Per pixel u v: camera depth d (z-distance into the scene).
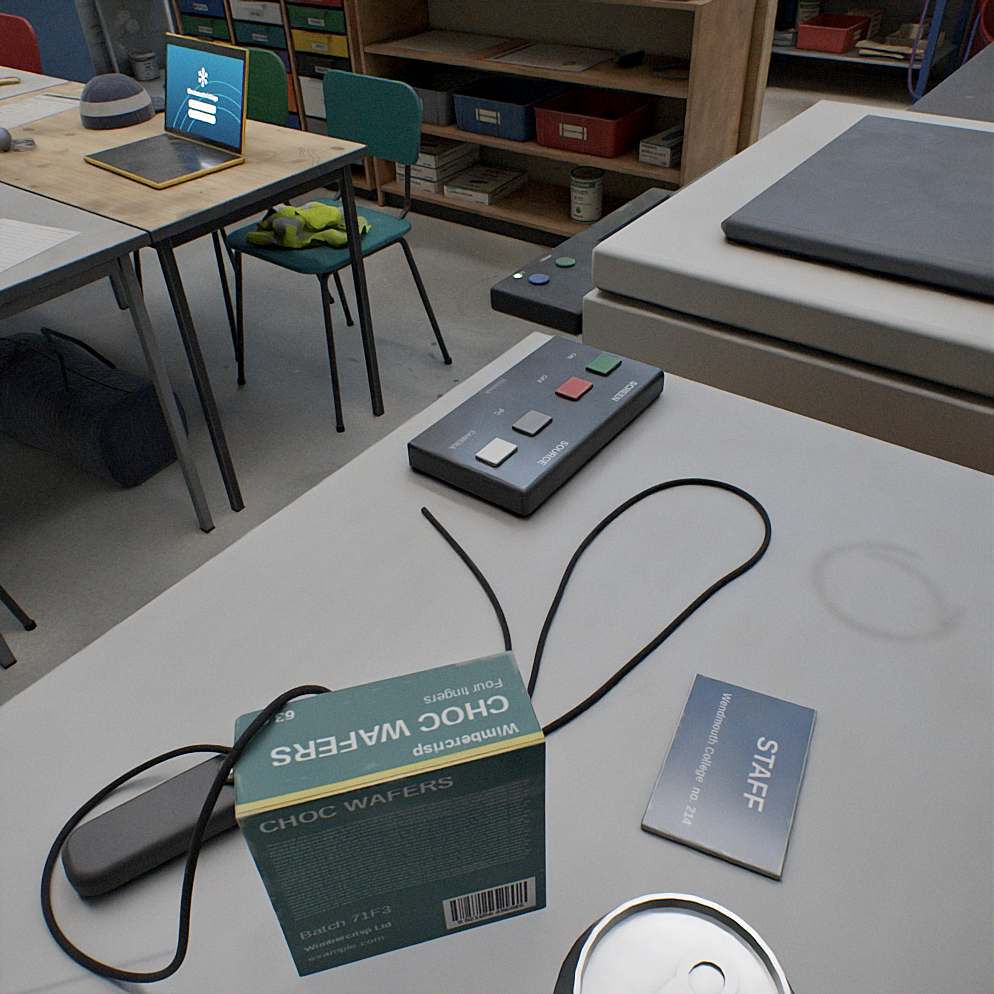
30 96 2.487
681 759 0.405
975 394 0.688
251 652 0.471
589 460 0.595
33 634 1.861
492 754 0.284
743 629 0.472
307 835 0.284
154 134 2.157
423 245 3.405
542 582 0.505
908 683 0.440
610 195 3.491
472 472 0.556
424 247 3.390
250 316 2.982
